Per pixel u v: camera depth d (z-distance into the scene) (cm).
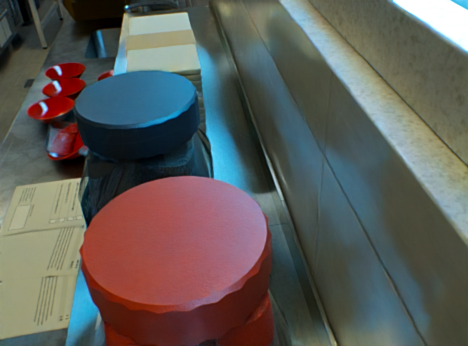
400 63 22.4
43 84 186.8
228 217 18.5
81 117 26.2
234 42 70.4
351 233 26.1
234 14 66.6
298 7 35.6
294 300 37.9
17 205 123.8
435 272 17.1
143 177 27.4
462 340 15.8
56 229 115.3
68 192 127.3
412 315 19.5
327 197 30.1
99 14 251.6
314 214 34.0
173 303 15.2
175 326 15.8
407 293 19.7
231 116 63.2
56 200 124.7
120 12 252.3
